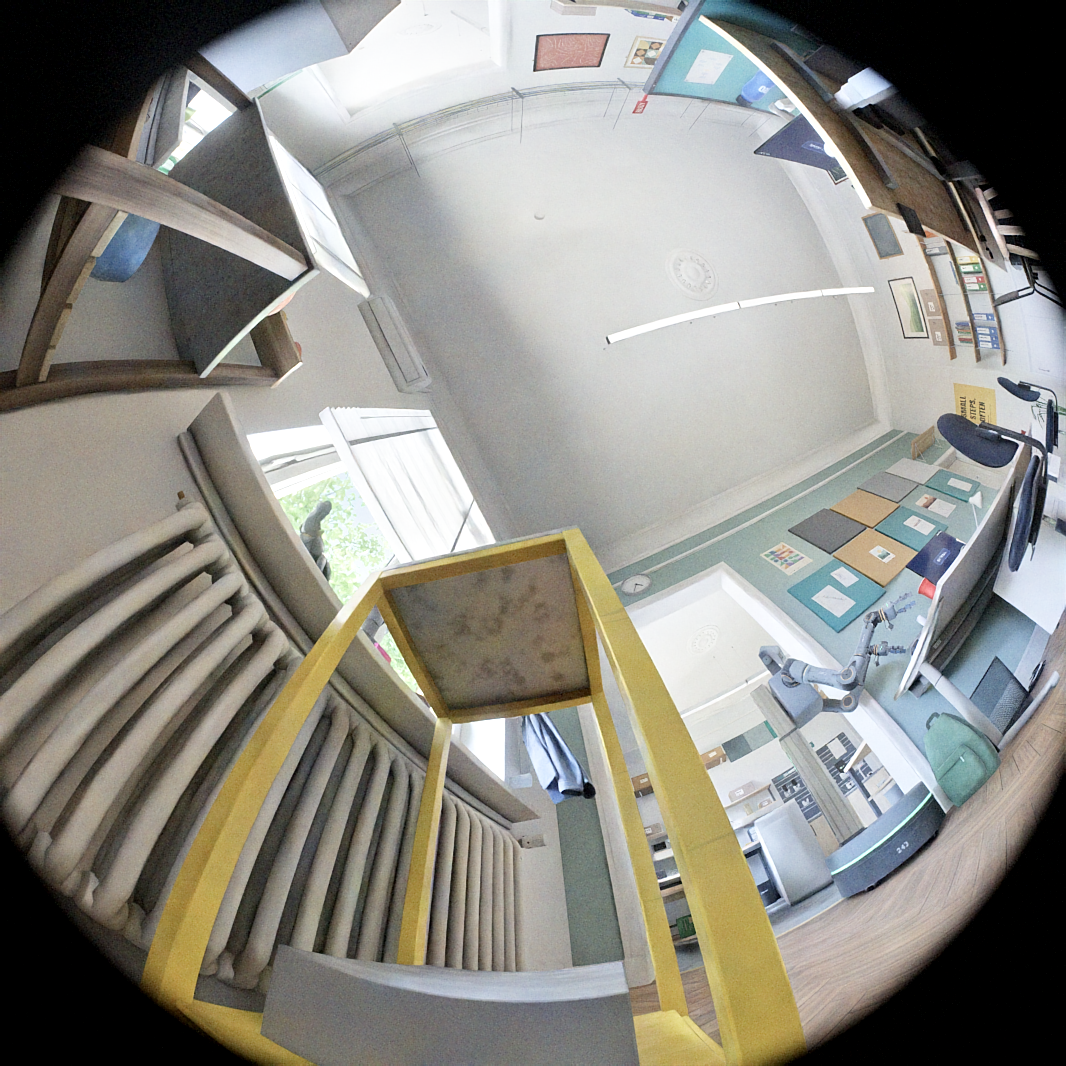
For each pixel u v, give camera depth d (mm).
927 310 1111
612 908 816
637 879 280
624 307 2662
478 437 3138
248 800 159
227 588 353
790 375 2842
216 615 420
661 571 3034
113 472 257
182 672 240
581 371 2917
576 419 3094
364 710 662
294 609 587
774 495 3143
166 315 352
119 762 104
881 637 1183
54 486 137
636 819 375
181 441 409
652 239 2335
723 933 53
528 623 610
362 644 620
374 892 282
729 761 3672
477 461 3182
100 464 229
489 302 2638
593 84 959
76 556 173
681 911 1991
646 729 183
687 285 2521
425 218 2218
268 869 199
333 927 184
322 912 208
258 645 412
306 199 1098
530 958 497
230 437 451
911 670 735
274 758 211
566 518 3469
